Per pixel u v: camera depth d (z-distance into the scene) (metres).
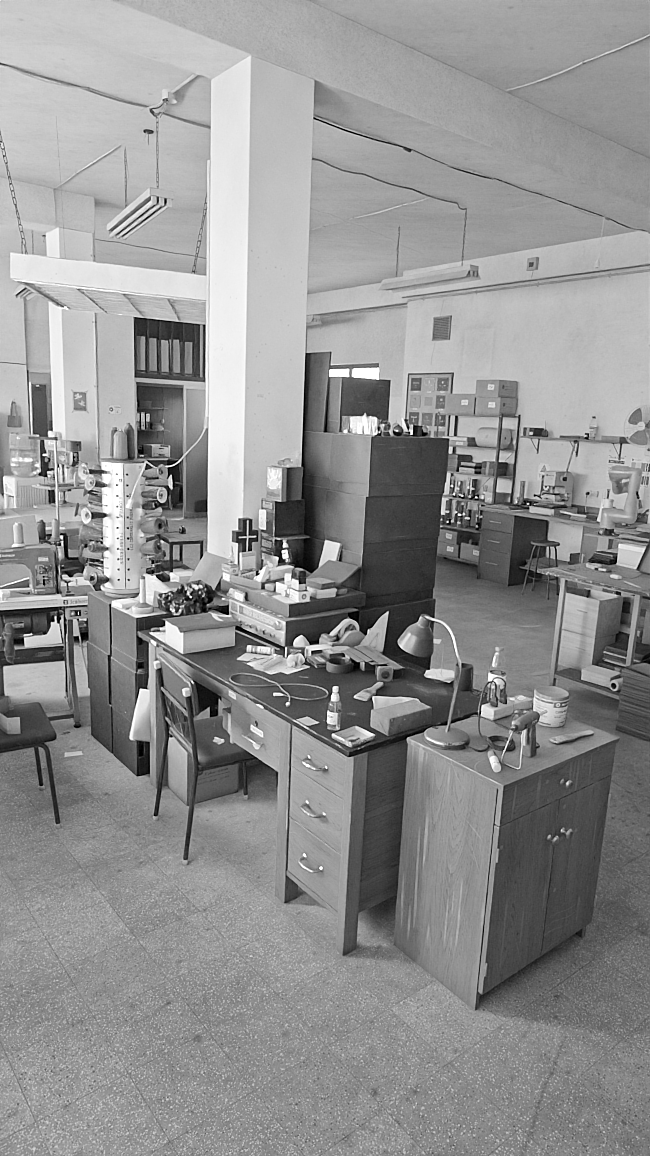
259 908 2.798
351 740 2.450
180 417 14.741
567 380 8.376
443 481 3.916
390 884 2.684
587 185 5.096
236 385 3.818
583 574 4.918
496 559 8.584
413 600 3.998
